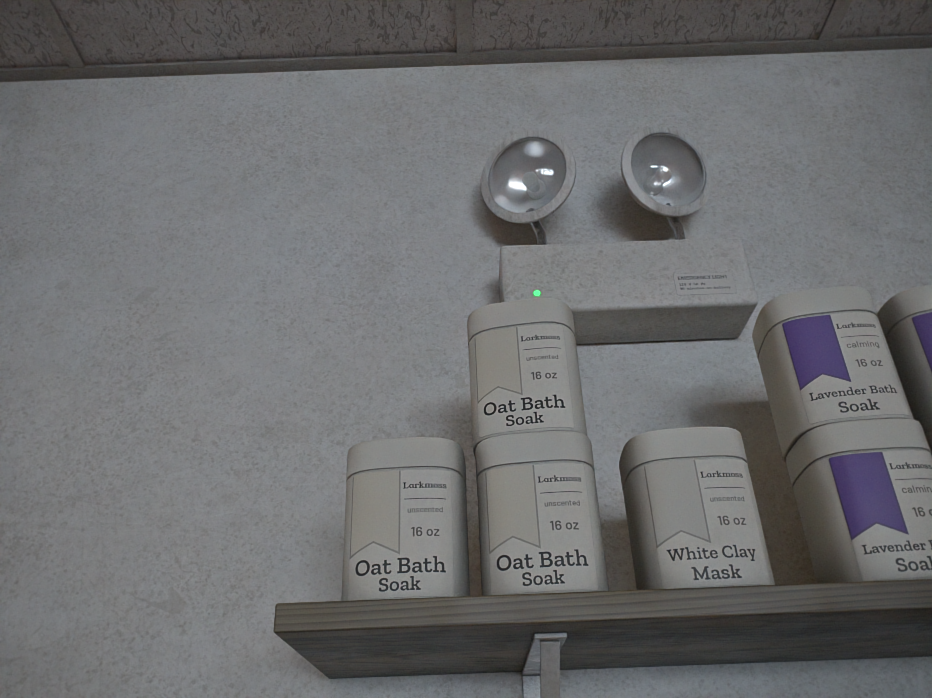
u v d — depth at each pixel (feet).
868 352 2.306
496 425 2.243
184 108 3.985
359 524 2.100
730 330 3.178
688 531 2.064
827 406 2.245
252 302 3.384
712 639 2.191
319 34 3.949
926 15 3.961
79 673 2.644
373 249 3.516
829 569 2.140
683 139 3.413
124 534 2.881
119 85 4.078
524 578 2.004
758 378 3.157
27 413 3.136
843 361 2.301
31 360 3.259
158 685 2.620
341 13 3.849
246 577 2.795
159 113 3.970
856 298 2.403
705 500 2.102
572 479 2.126
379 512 2.102
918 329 2.385
